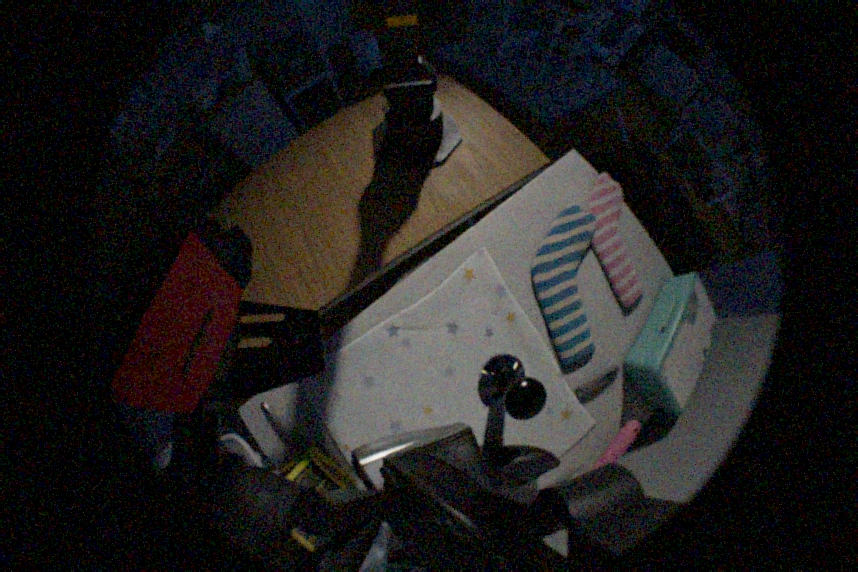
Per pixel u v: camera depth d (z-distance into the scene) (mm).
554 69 1681
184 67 477
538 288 254
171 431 526
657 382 163
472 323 249
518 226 282
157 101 467
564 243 265
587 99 1549
